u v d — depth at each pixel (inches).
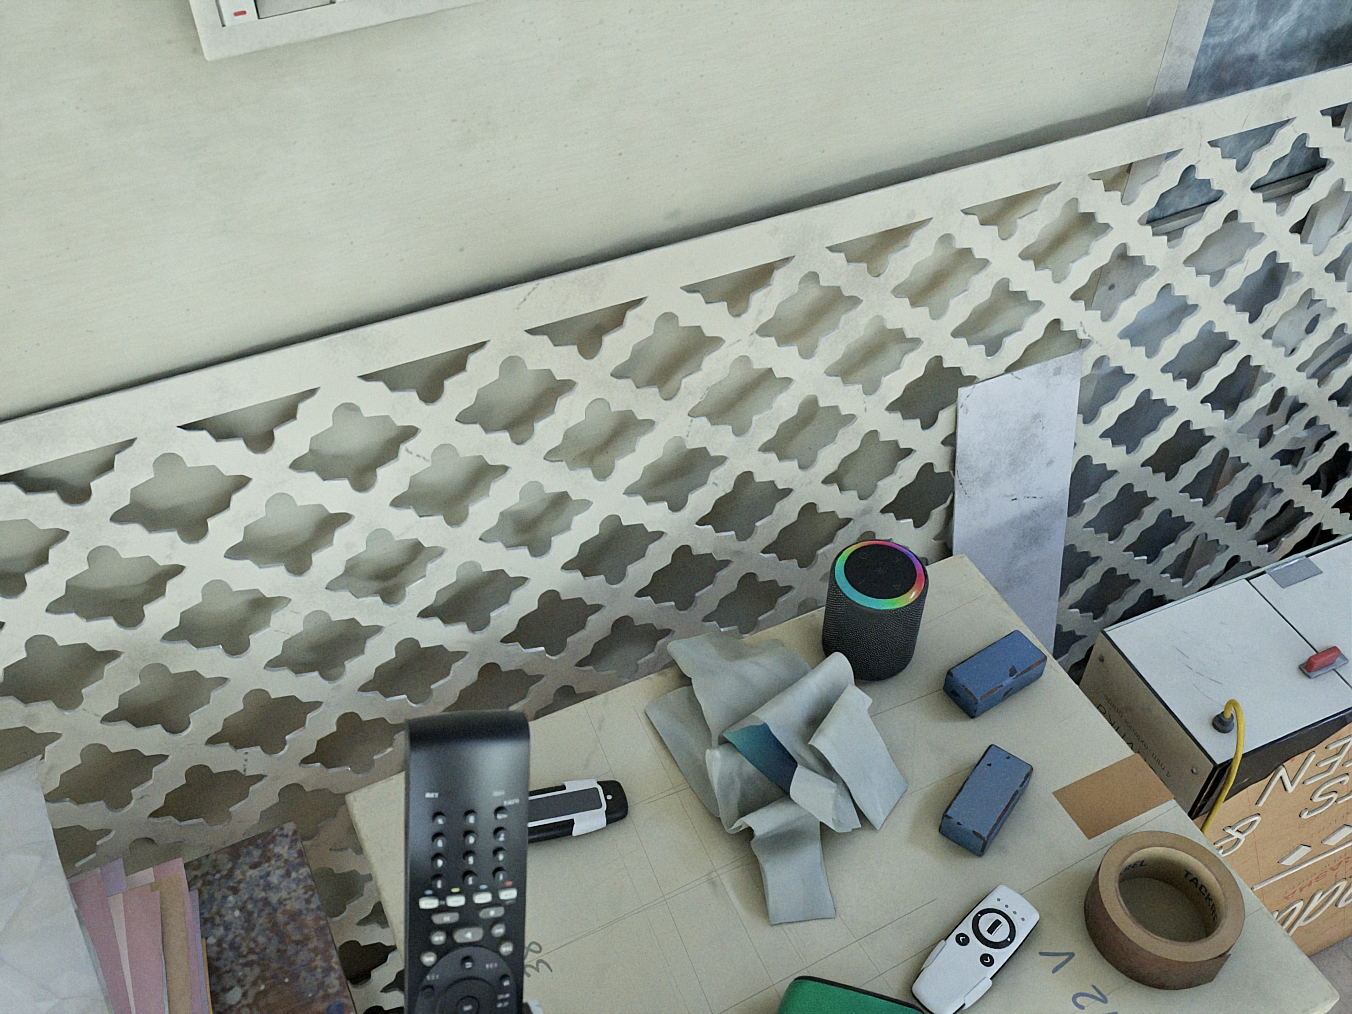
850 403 49.97
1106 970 38.80
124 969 35.48
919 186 45.48
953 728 44.63
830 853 41.44
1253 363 58.72
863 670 45.16
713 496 49.78
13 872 35.20
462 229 40.00
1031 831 41.95
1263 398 60.49
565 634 55.81
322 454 43.42
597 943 39.42
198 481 41.91
